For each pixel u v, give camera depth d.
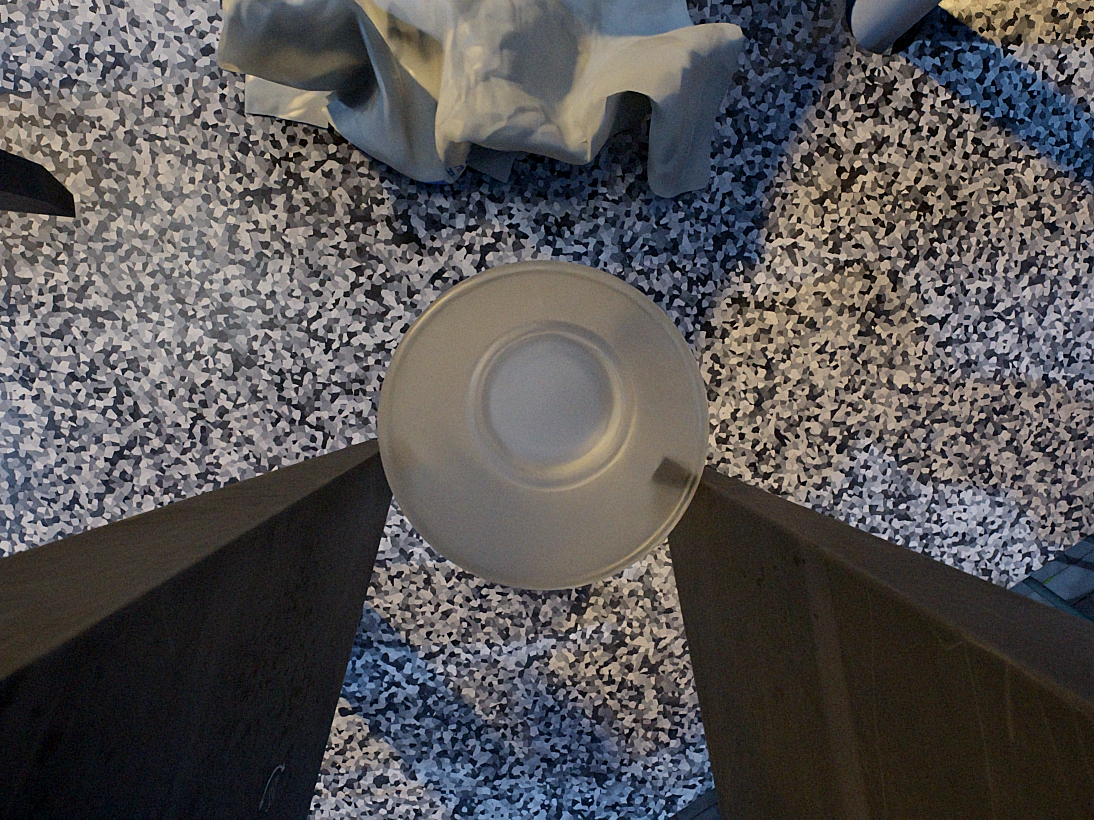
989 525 0.343
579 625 0.336
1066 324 0.328
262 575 0.053
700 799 1.207
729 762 0.077
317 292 0.300
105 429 0.303
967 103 0.307
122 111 0.282
